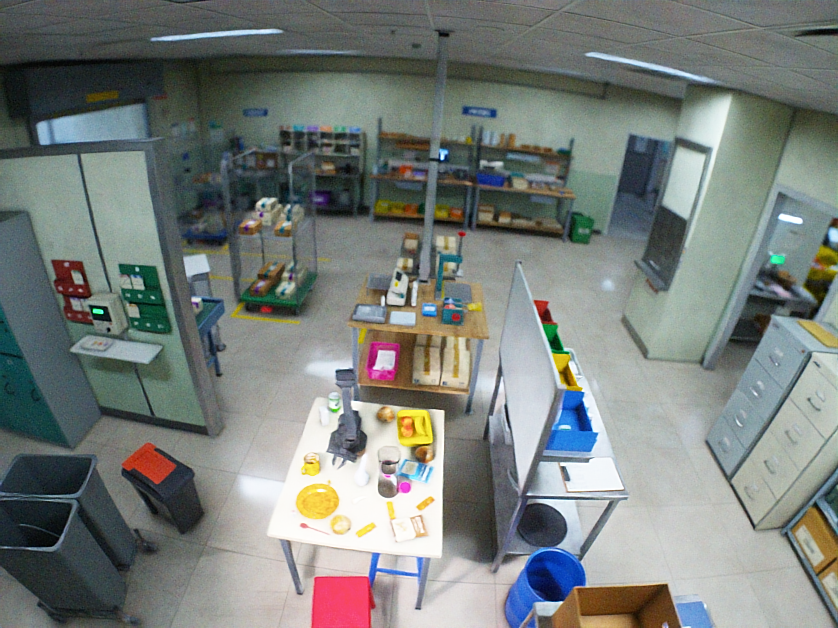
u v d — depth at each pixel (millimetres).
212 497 2628
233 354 4025
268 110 7317
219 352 4032
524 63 5214
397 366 3526
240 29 2820
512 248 7001
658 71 3155
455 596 2203
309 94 7148
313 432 2295
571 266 6549
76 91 3955
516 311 2469
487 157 7565
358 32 3178
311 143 7585
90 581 1555
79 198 2158
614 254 7232
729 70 2152
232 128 7506
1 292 2071
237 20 2357
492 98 7014
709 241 3695
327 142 7564
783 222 4339
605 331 4893
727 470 2947
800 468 2204
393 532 1779
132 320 2537
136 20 1964
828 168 2643
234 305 4827
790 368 2430
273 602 2075
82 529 1573
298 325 4562
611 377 4115
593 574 2322
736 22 1118
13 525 1541
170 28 2452
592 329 4913
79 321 2636
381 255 6346
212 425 3036
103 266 2387
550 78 6745
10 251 2110
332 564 2326
